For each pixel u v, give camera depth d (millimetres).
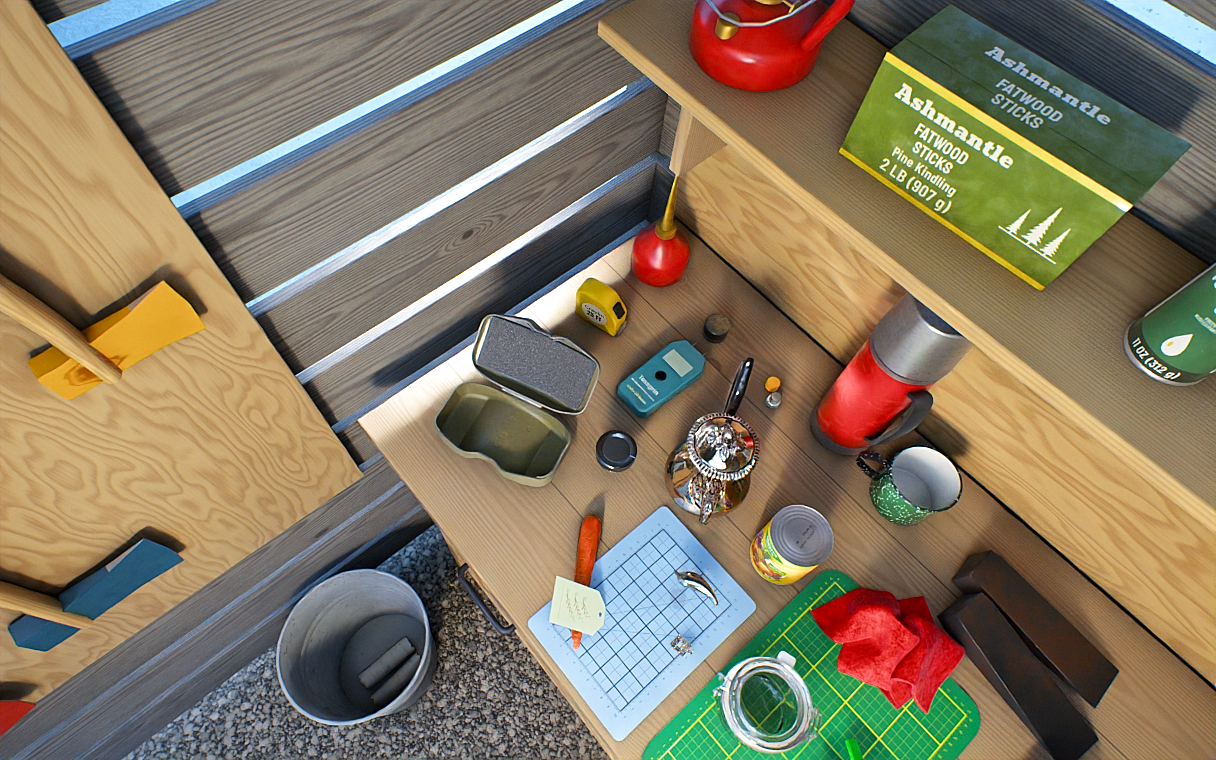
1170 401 602
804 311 1109
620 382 1057
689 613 934
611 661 904
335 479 1229
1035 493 965
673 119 1134
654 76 760
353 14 669
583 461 1023
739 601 944
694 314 1142
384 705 1642
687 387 1078
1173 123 635
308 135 2239
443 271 1043
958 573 968
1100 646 946
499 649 1741
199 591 1249
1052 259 619
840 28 789
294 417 1018
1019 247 633
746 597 947
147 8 2469
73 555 922
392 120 784
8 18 487
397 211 890
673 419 1059
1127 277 656
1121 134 580
